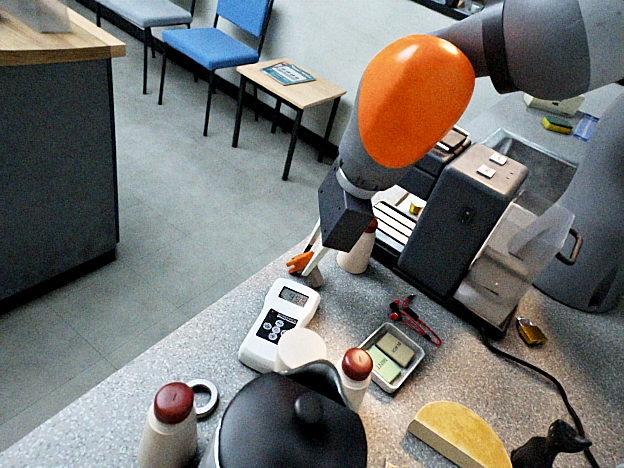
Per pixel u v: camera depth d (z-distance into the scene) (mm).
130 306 1723
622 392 781
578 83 477
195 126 2864
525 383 737
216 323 668
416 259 813
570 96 502
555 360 795
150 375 583
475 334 791
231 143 2822
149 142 2593
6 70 1180
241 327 673
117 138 2541
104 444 513
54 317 1616
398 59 493
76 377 1476
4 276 1493
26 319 1588
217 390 590
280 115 3118
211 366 613
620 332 903
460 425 611
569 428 560
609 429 715
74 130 1399
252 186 2526
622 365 832
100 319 1651
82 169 1496
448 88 489
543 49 465
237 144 2796
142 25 2759
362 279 823
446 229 753
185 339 635
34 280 1591
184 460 498
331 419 360
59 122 1349
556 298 924
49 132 1341
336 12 2591
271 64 2657
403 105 503
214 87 3248
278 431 340
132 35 3663
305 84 2563
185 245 2040
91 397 546
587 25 442
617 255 873
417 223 784
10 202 1367
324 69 2781
